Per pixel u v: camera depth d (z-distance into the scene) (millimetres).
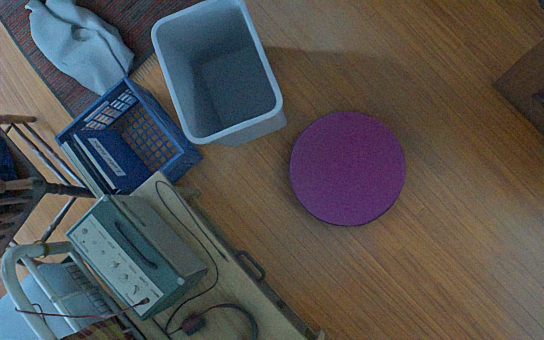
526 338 2024
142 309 1433
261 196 2220
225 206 2213
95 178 1971
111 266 1454
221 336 1657
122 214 1510
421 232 2162
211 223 2081
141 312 1431
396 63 2350
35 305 1542
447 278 2108
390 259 2137
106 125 2268
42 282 1470
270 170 2248
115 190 1989
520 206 2173
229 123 2301
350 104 2310
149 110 2045
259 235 2178
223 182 2239
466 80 2321
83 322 1561
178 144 2009
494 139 2251
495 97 2298
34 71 2385
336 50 2373
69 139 2104
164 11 2436
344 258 2144
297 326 1853
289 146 2272
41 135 2307
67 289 1634
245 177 2243
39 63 2389
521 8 2396
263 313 1676
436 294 2092
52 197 2233
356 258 2143
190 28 2024
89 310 1651
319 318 2081
